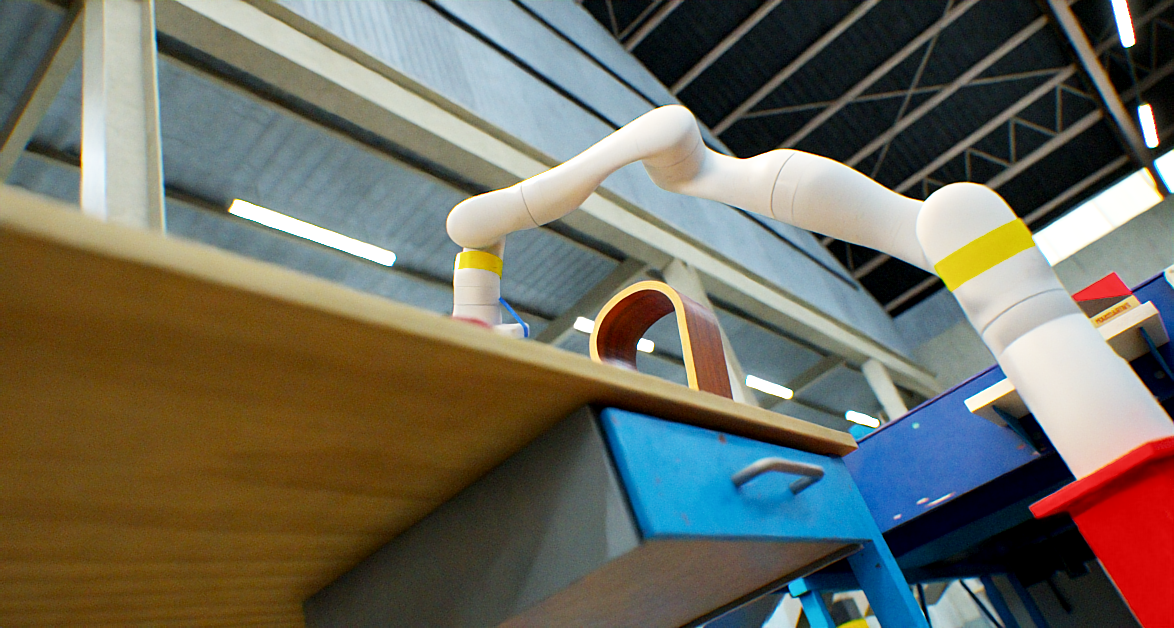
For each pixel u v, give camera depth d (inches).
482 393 22.03
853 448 39.19
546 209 44.83
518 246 331.20
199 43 188.16
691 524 24.03
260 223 267.95
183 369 16.84
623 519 22.85
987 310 31.65
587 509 23.77
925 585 163.17
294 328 16.89
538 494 25.15
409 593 28.04
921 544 103.46
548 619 28.25
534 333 392.03
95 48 156.30
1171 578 26.08
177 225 260.98
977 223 32.44
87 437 17.79
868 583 35.68
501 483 26.30
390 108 222.68
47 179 230.53
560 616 28.48
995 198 32.65
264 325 16.48
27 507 19.43
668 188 44.53
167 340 15.90
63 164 222.76
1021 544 151.81
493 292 46.31
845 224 37.53
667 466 24.96
